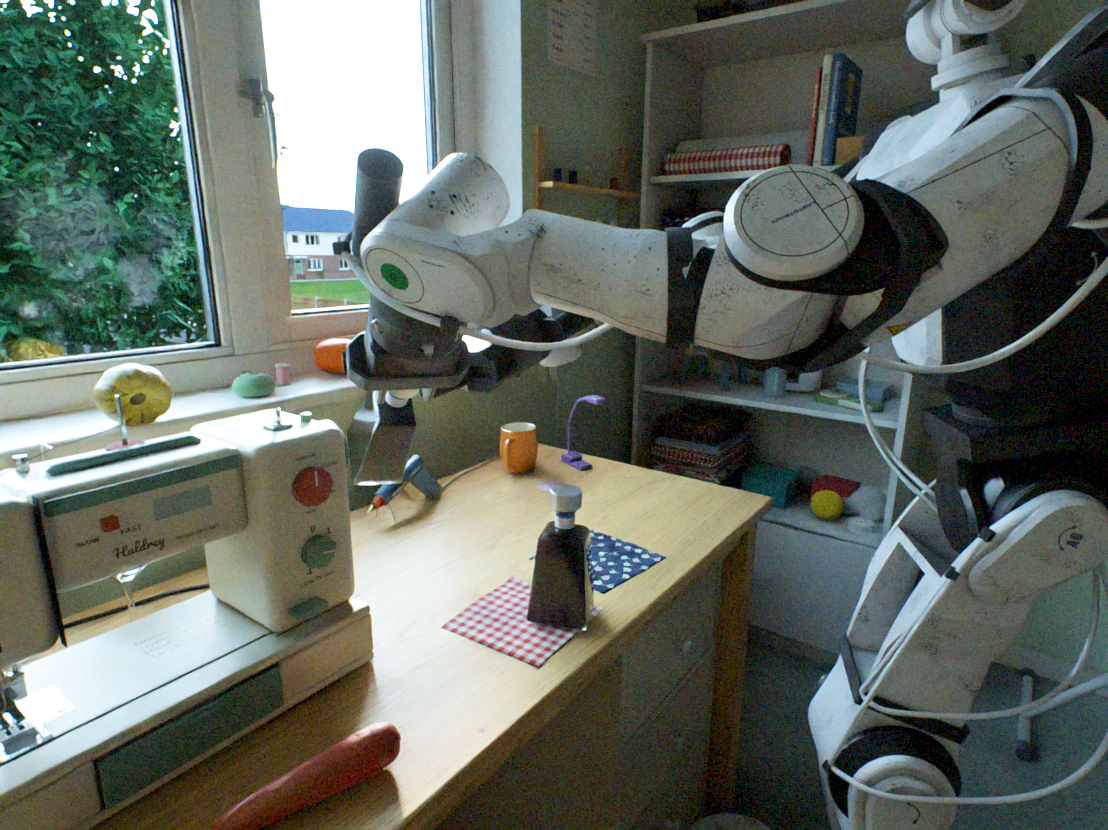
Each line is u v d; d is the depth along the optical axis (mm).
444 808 659
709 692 1345
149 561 597
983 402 632
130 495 572
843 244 366
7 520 499
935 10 628
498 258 438
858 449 2097
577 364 1941
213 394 1182
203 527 629
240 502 655
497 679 743
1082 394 611
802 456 2208
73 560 546
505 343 512
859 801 744
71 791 532
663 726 1169
